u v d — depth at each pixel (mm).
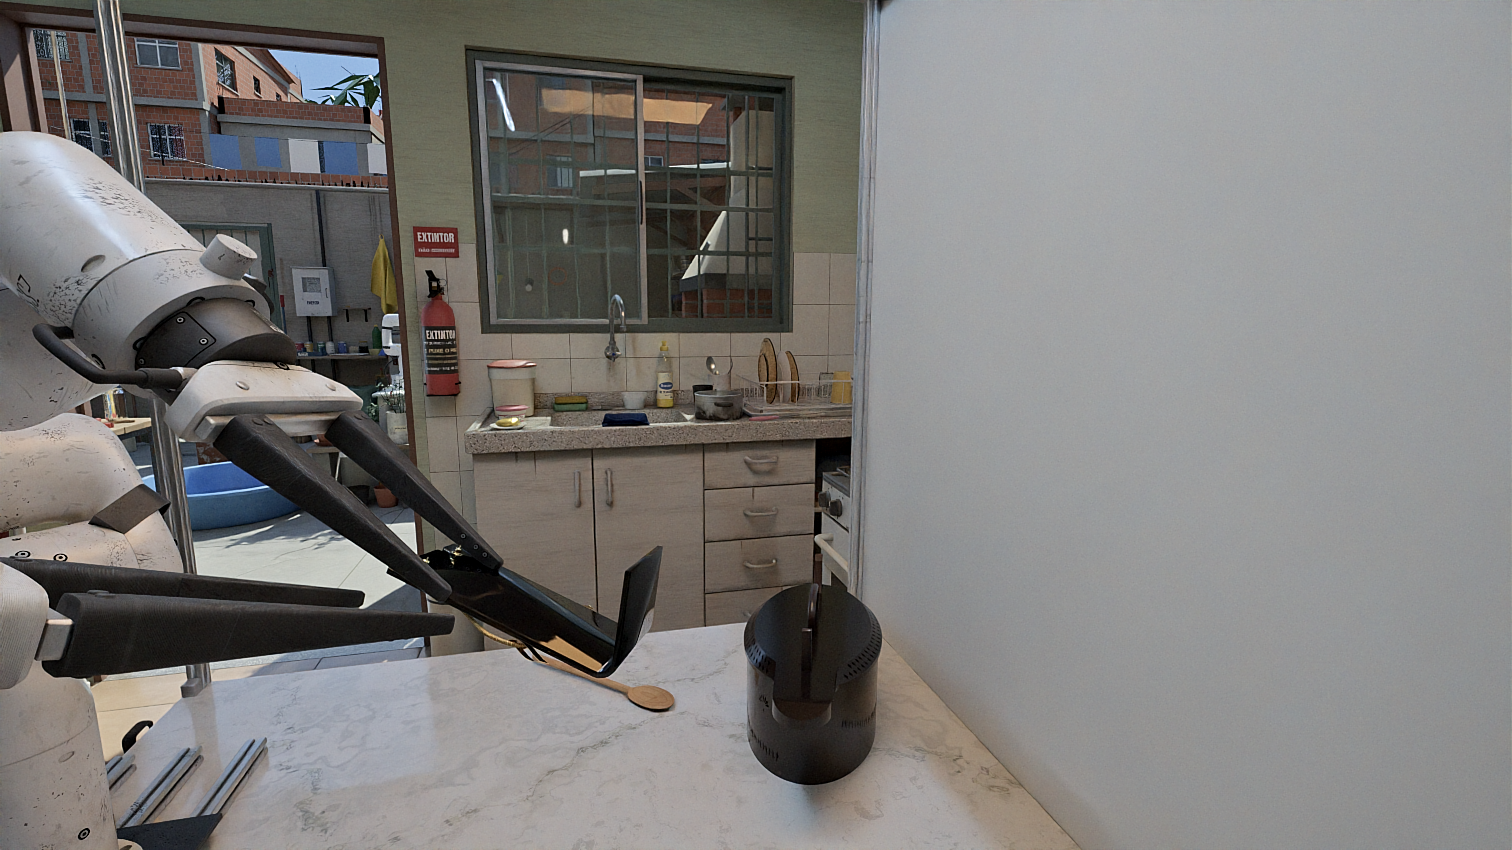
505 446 1998
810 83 2600
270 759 810
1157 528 577
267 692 951
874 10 1045
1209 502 528
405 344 2391
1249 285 490
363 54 2311
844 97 2640
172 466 907
